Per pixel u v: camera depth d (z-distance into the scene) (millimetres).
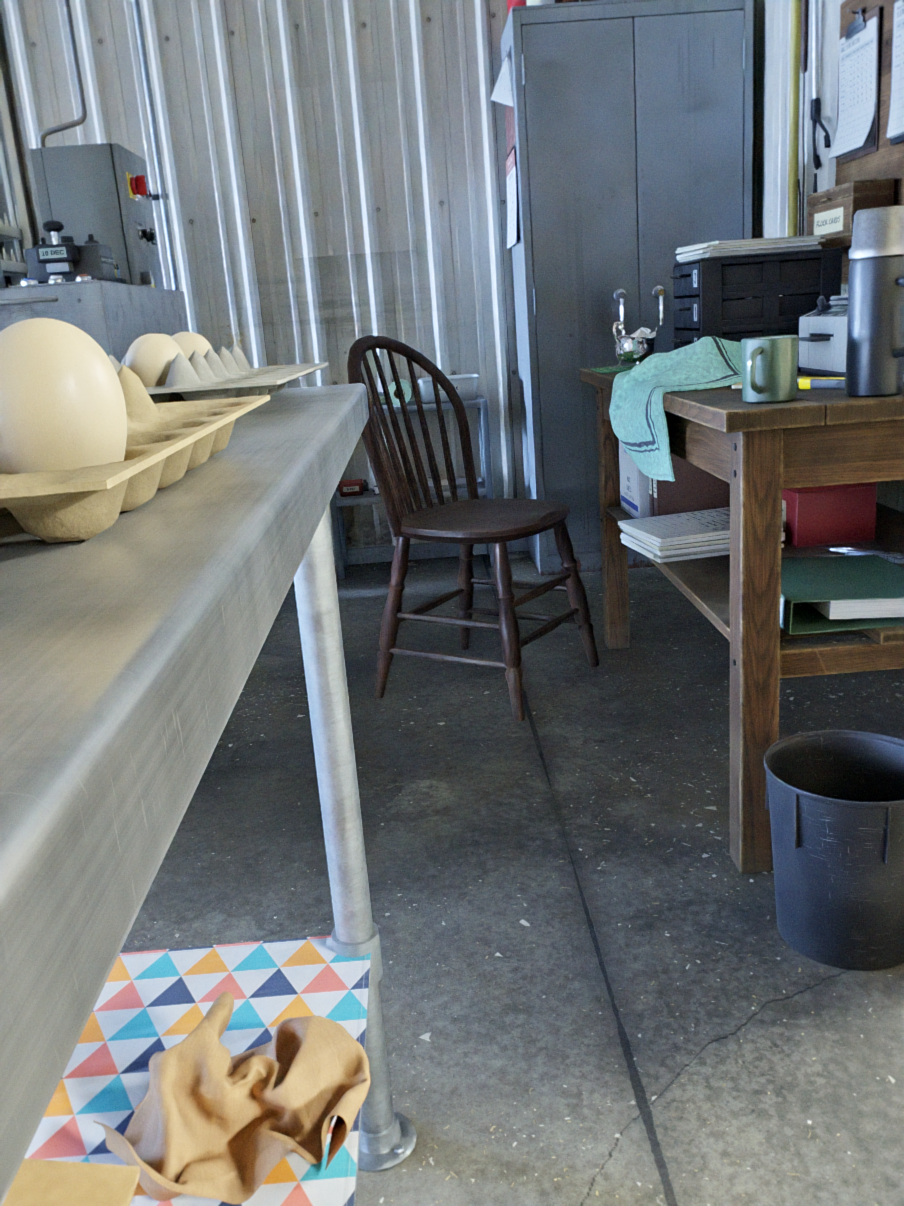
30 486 272
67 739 154
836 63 2756
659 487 2377
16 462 286
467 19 3568
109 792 158
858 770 1551
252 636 290
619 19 3189
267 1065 875
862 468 1513
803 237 2433
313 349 3847
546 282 3392
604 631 2861
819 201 2588
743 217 3364
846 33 2554
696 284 2426
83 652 196
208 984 1064
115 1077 940
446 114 3644
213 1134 850
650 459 1943
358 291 3796
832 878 1386
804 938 1450
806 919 1436
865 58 2483
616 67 3225
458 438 3957
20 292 2017
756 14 3328
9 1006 118
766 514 1518
